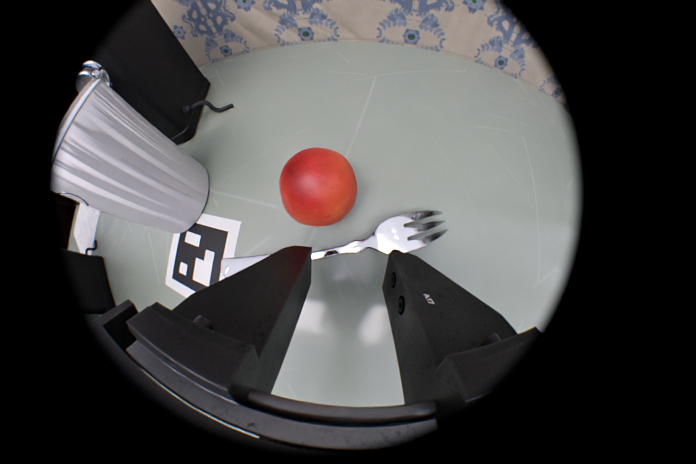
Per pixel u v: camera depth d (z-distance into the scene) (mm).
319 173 107
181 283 148
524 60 130
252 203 165
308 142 178
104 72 79
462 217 127
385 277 94
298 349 113
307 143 178
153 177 108
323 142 175
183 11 179
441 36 182
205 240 160
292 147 179
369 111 180
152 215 119
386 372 94
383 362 99
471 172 138
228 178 181
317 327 119
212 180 184
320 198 107
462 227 124
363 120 177
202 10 187
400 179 149
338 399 90
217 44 267
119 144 75
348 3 179
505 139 141
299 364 108
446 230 123
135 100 130
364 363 101
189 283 147
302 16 212
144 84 125
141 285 154
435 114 167
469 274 110
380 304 118
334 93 198
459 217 128
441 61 200
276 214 157
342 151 168
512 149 135
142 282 156
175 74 175
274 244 148
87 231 228
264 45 274
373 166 158
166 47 148
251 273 70
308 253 93
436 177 144
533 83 151
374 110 180
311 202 109
